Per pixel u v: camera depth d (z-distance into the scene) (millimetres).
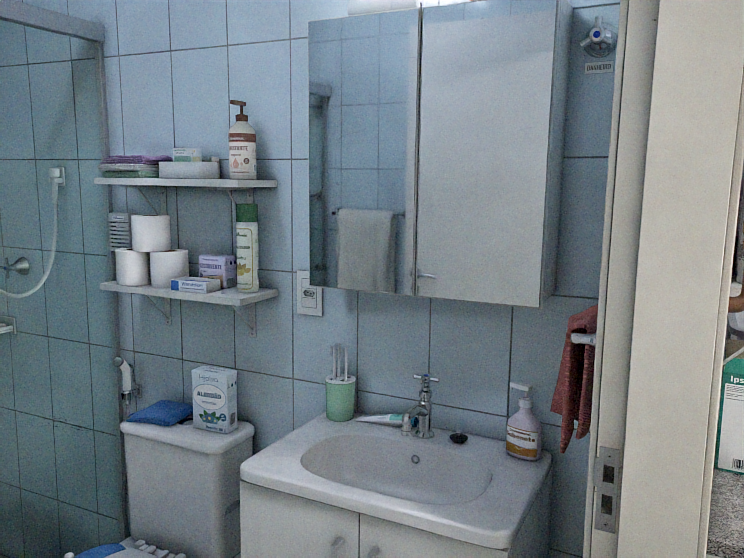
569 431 1200
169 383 2023
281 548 1375
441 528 1177
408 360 1633
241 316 1789
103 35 1946
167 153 1902
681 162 860
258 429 1885
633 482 943
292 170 1714
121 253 1809
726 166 838
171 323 1985
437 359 1596
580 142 1377
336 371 1736
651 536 942
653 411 918
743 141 841
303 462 1459
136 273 1817
